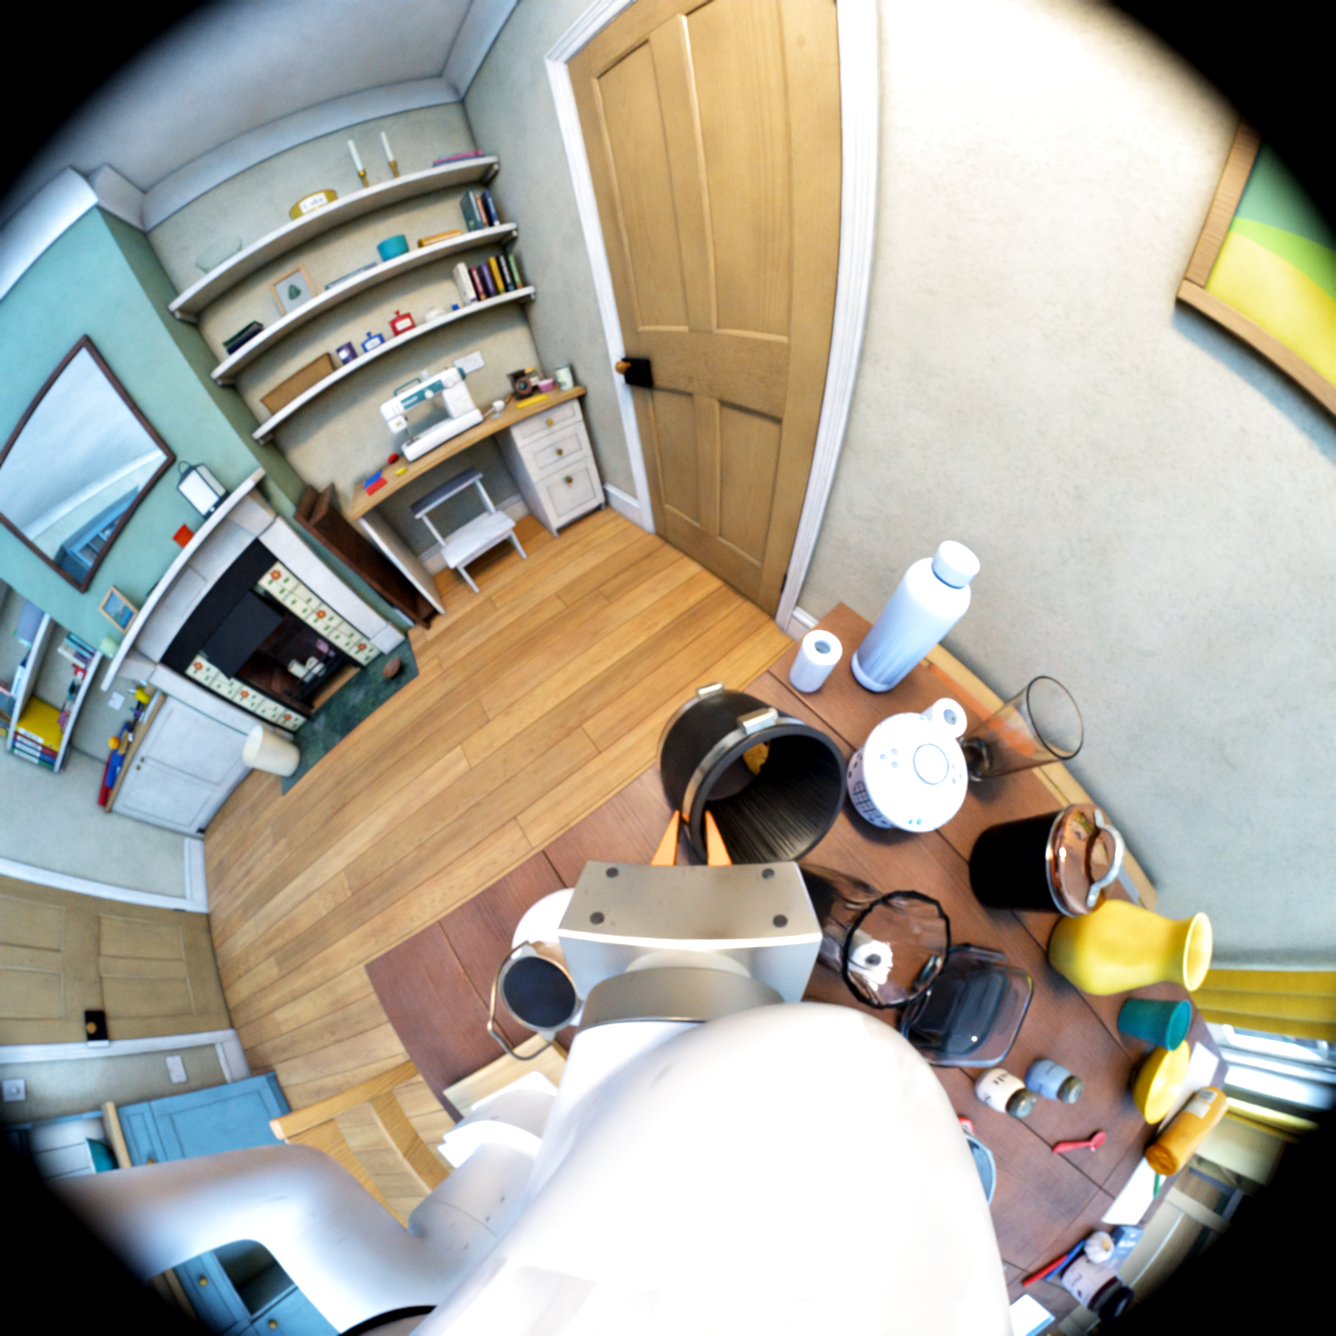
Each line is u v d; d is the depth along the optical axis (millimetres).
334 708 1441
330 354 714
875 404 516
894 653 319
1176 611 177
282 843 1057
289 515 877
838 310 411
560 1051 218
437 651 1529
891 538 703
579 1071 55
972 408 363
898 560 723
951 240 167
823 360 528
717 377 775
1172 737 216
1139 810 300
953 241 166
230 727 1055
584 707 1271
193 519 547
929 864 277
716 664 1292
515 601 1619
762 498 996
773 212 312
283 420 776
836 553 884
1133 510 199
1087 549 310
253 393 594
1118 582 274
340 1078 453
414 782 1185
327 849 1044
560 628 1486
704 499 1222
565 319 1005
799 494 856
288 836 1077
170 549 509
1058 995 130
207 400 367
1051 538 368
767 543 1104
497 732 1260
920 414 455
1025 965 175
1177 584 163
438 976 269
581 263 711
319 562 1059
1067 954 136
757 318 559
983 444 389
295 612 1107
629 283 686
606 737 1198
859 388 517
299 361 661
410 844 1050
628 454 1417
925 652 300
